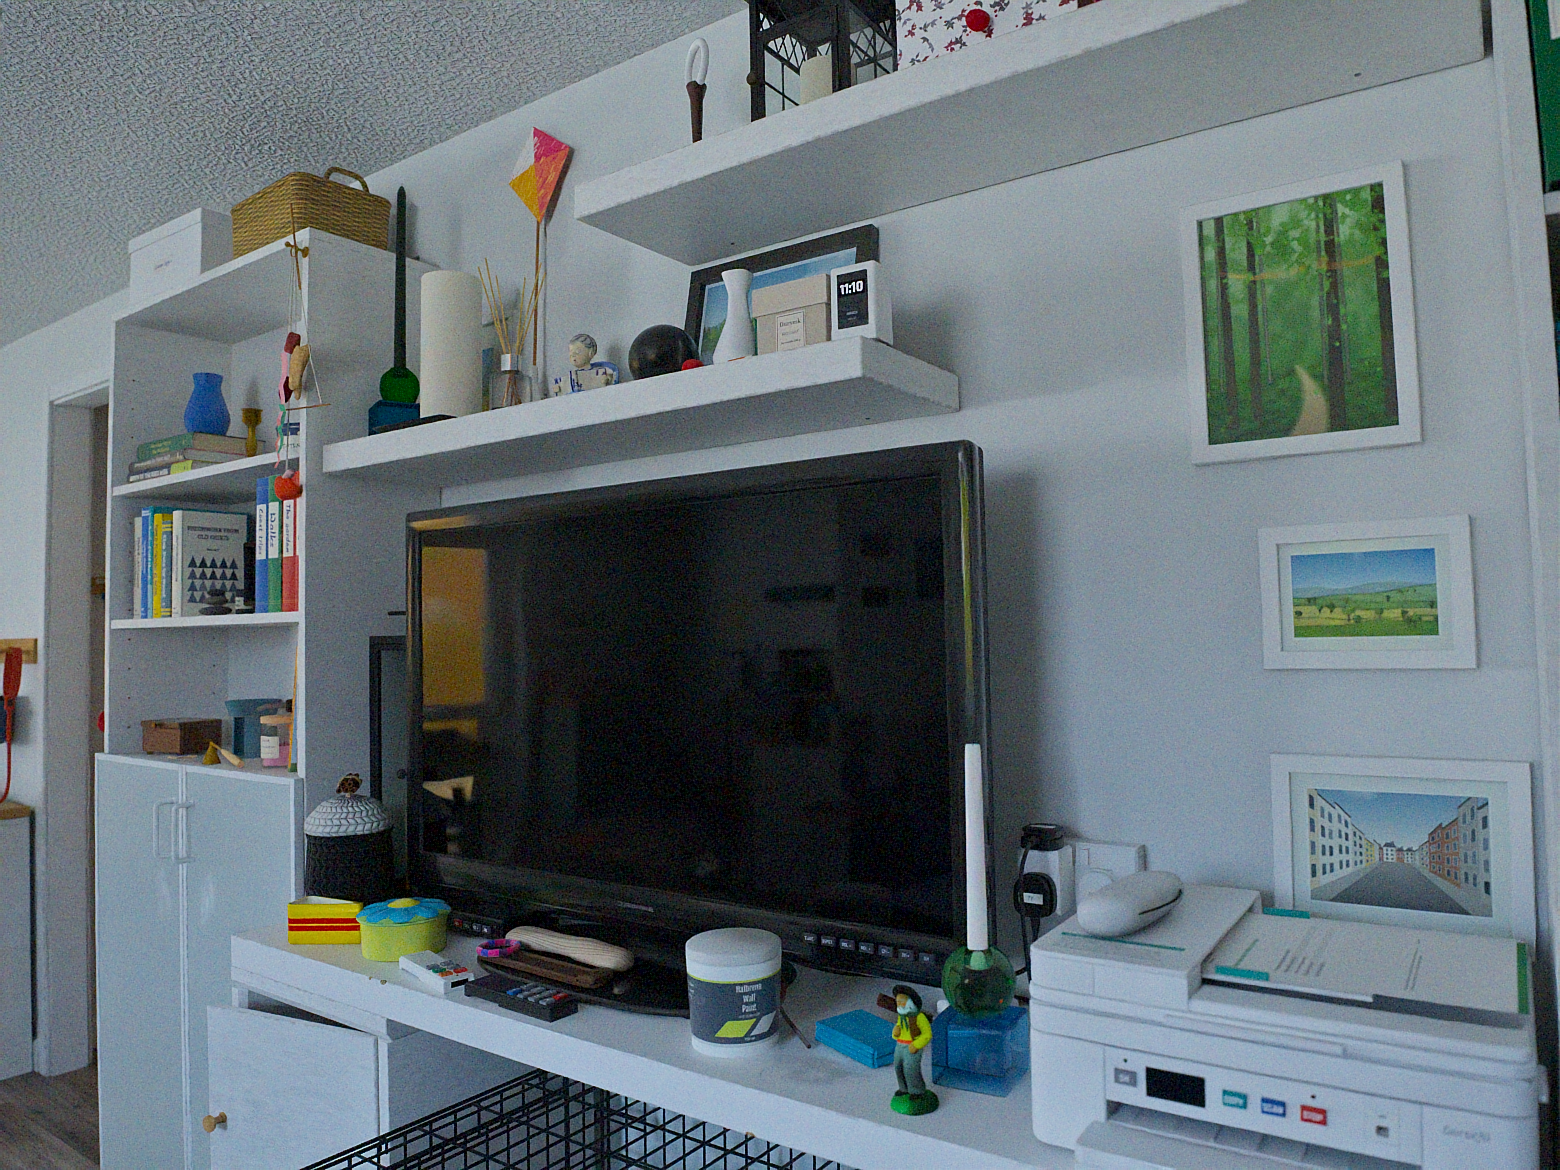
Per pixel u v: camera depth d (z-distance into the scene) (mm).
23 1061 3053
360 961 1519
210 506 2436
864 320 1258
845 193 1427
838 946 1274
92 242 2541
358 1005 1460
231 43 1706
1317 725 1168
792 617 1336
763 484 1361
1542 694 934
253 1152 1533
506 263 1967
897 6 1243
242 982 1637
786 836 1331
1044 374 1364
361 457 1766
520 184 1920
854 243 1509
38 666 3109
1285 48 1070
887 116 1211
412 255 2134
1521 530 1064
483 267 2005
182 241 2146
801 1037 1192
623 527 1506
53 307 3023
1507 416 1074
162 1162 2017
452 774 1703
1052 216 1364
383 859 1741
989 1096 1043
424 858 1729
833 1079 1093
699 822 1411
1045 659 1351
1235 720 1218
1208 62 1098
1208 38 1051
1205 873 1231
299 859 1773
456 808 1695
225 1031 1563
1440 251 1113
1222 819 1222
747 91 1656
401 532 1972
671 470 1718
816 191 1418
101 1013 2181
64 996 3073
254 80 1826
